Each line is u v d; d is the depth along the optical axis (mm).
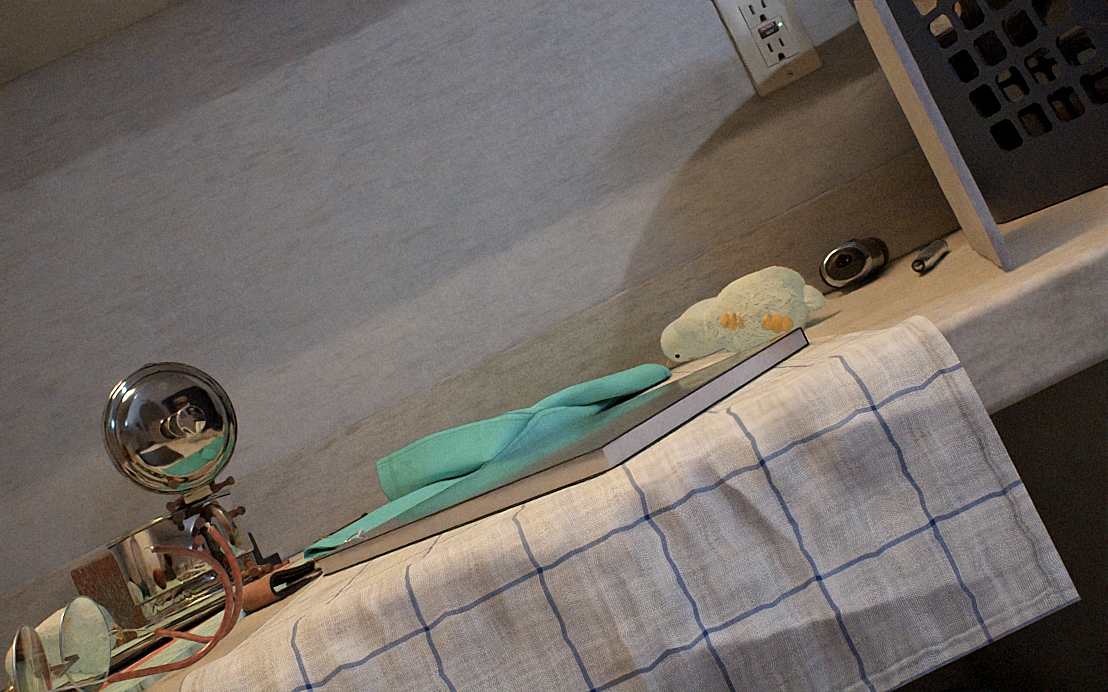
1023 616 337
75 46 968
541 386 946
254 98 975
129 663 553
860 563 336
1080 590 626
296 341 966
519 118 975
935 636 336
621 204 972
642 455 354
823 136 975
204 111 974
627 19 979
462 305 967
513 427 722
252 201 971
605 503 340
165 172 972
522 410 726
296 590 532
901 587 336
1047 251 403
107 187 971
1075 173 621
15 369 964
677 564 335
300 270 968
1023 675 813
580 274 969
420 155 973
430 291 968
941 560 336
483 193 972
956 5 726
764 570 335
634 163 973
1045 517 624
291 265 968
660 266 969
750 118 975
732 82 977
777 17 974
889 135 975
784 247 951
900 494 337
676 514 336
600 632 332
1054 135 620
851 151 974
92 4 915
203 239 969
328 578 504
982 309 347
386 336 966
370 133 974
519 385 946
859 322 491
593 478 373
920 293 488
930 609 336
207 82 975
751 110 976
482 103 975
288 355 965
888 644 336
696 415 410
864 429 338
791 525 336
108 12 939
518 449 628
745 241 952
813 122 975
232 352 965
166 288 967
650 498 338
